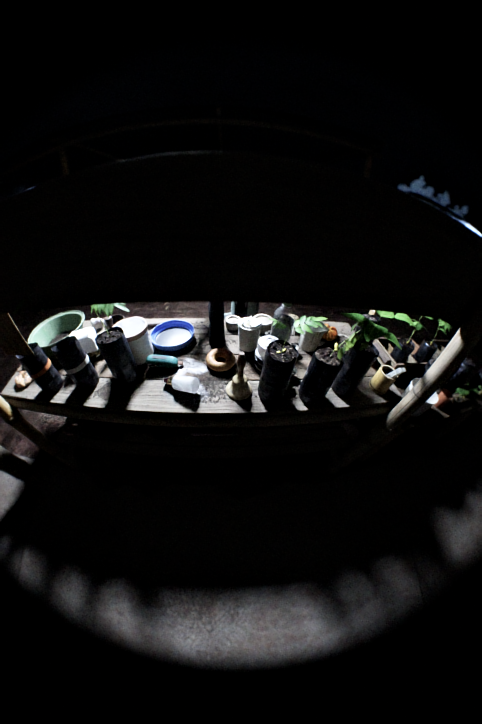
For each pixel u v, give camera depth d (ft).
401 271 0.867
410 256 0.806
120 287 0.882
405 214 0.667
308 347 2.478
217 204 0.678
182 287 0.912
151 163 0.548
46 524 1.893
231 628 1.273
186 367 2.220
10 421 1.585
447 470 2.778
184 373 2.151
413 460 3.102
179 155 0.541
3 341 1.230
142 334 2.019
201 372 2.175
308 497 2.789
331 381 1.654
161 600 1.499
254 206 0.689
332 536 2.269
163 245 0.772
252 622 1.347
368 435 2.218
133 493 2.671
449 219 0.638
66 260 0.749
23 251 0.666
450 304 0.999
